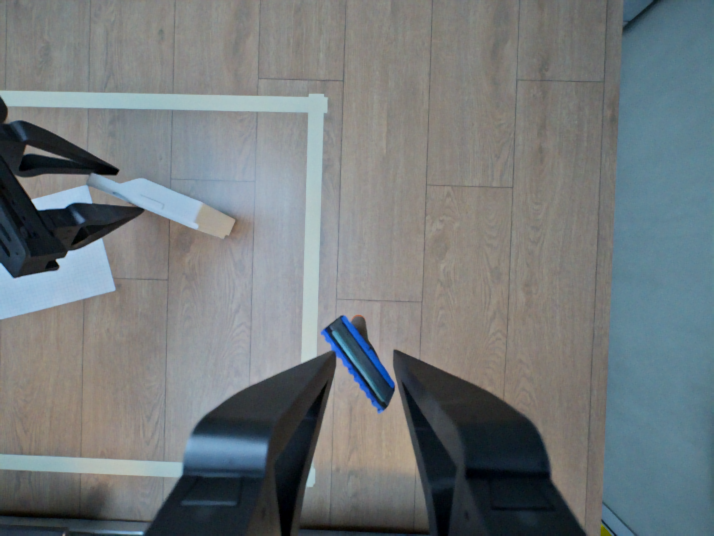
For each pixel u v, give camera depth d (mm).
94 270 362
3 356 365
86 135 361
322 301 359
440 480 86
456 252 356
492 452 60
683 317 564
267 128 358
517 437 61
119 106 360
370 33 355
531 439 61
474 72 354
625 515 678
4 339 365
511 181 354
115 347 363
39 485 367
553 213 354
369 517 361
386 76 355
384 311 358
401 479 360
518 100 353
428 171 356
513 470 59
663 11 615
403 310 358
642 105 657
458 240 356
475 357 357
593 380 356
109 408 364
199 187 360
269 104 357
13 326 365
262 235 359
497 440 61
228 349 361
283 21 356
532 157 354
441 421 72
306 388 88
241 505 54
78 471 366
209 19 357
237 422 65
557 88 352
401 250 357
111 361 364
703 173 536
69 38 360
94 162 281
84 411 365
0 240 207
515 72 353
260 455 60
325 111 356
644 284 644
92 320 363
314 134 357
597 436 356
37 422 366
